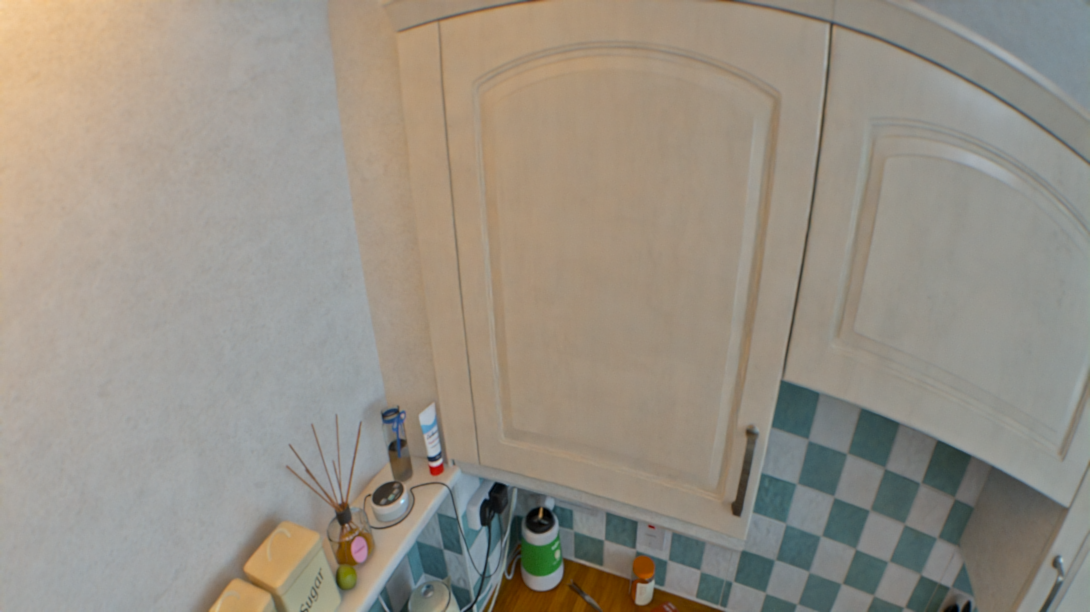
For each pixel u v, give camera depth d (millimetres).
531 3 479
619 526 1392
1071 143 255
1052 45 283
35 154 217
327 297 805
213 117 451
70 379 382
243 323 644
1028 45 318
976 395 542
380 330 948
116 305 420
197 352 576
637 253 663
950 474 882
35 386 331
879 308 553
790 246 566
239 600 671
